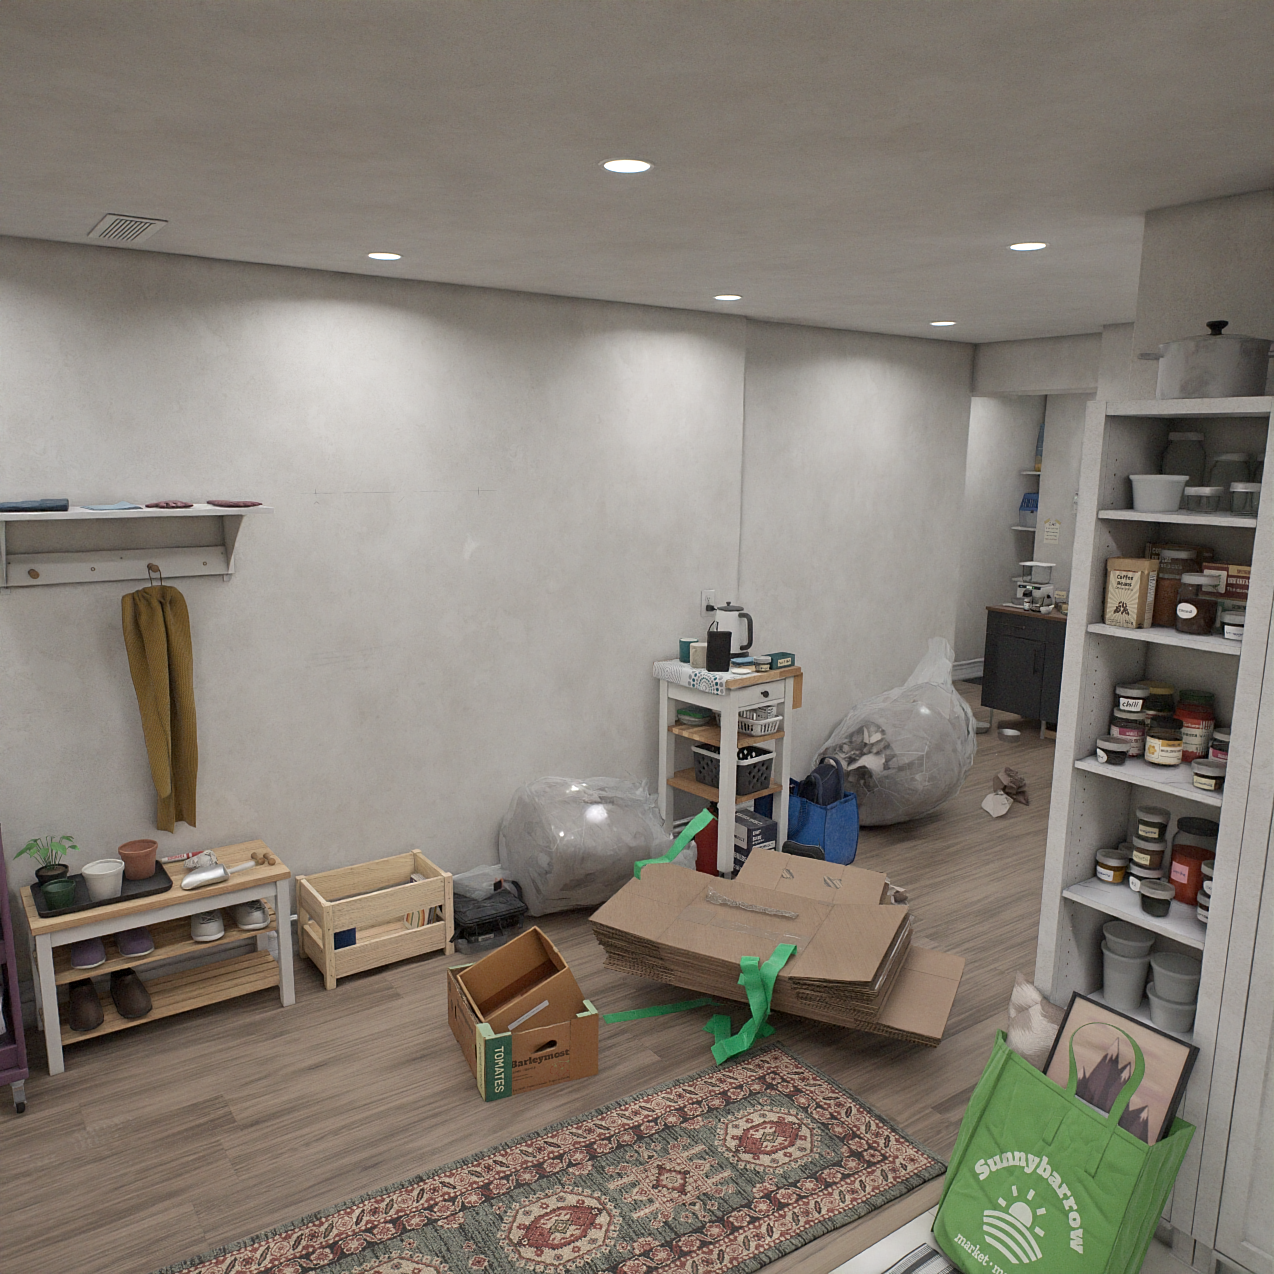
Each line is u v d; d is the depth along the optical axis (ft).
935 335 16.707
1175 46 4.762
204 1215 8.000
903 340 16.871
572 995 10.002
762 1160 8.659
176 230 9.121
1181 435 7.567
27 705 10.146
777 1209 8.102
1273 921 6.803
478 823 13.339
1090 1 4.298
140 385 10.268
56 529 10.047
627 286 11.998
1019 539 27.765
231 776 11.409
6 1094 9.456
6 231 9.245
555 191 7.584
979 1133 7.881
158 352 10.314
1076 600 7.708
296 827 11.935
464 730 13.002
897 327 15.683
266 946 11.724
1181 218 7.819
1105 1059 7.613
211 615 11.012
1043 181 7.156
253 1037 10.407
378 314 11.528
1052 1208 7.231
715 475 14.678
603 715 14.217
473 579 12.735
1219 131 6.007
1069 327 15.449
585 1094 9.548
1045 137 6.158
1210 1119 7.276
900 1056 10.202
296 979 11.546
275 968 11.288
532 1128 9.064
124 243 9.741
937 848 15.562
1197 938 7.276
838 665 17.222
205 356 10.569
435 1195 8.211
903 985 10.192
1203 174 6.933
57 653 10.225
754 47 4.829
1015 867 14.881
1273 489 6.529
